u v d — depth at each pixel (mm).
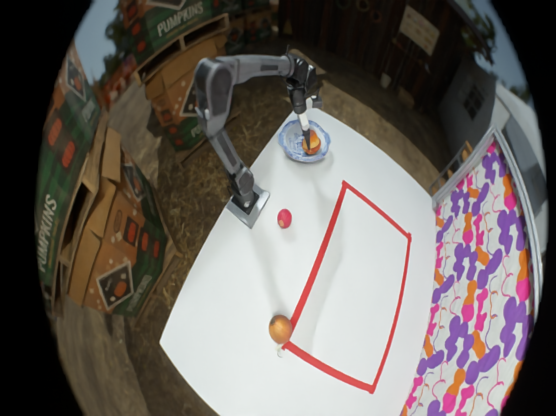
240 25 2248
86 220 255
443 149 2383
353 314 485
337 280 527
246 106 2033
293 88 423
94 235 315
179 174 1558
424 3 858
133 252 680
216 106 238
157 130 1878
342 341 451
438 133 2639
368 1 1707
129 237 649
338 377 402
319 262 547
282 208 612
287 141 703
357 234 594
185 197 1455
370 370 406
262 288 503
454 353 224
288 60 330
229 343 425
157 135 1829
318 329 465
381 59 2570
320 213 615
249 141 1768
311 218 605
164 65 745
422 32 1381
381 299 504
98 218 352
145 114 2132
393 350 428
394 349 429
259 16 2446
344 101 2267
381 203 657
